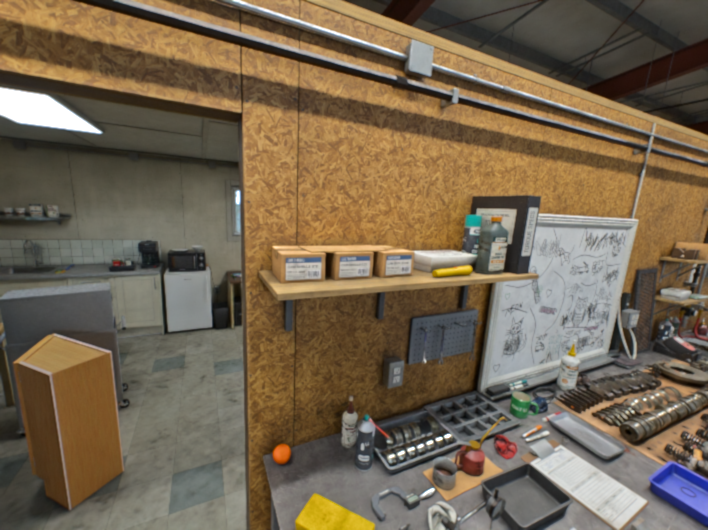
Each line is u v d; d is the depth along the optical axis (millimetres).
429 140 1216
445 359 1509
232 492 1989
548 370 1835
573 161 1632
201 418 2646
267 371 1112
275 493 1019
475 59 1233
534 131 1461
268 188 987
